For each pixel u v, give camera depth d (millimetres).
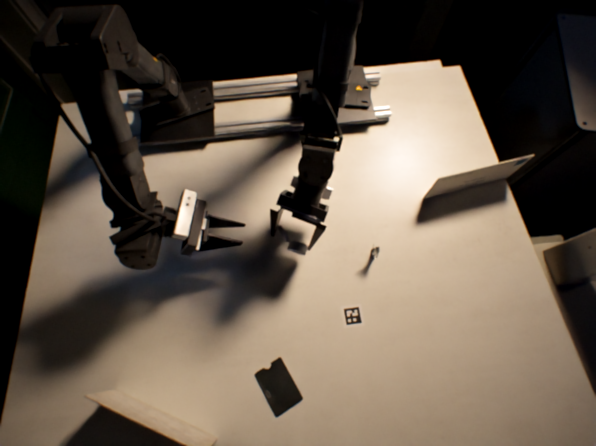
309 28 2297
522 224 796
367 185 838
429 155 870
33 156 1425
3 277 1212
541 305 725
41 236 792
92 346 698
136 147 554
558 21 1072
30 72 1400
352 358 686
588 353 774
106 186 551
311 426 641
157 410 644
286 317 718
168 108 838
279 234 790
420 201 820
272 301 731
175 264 764
